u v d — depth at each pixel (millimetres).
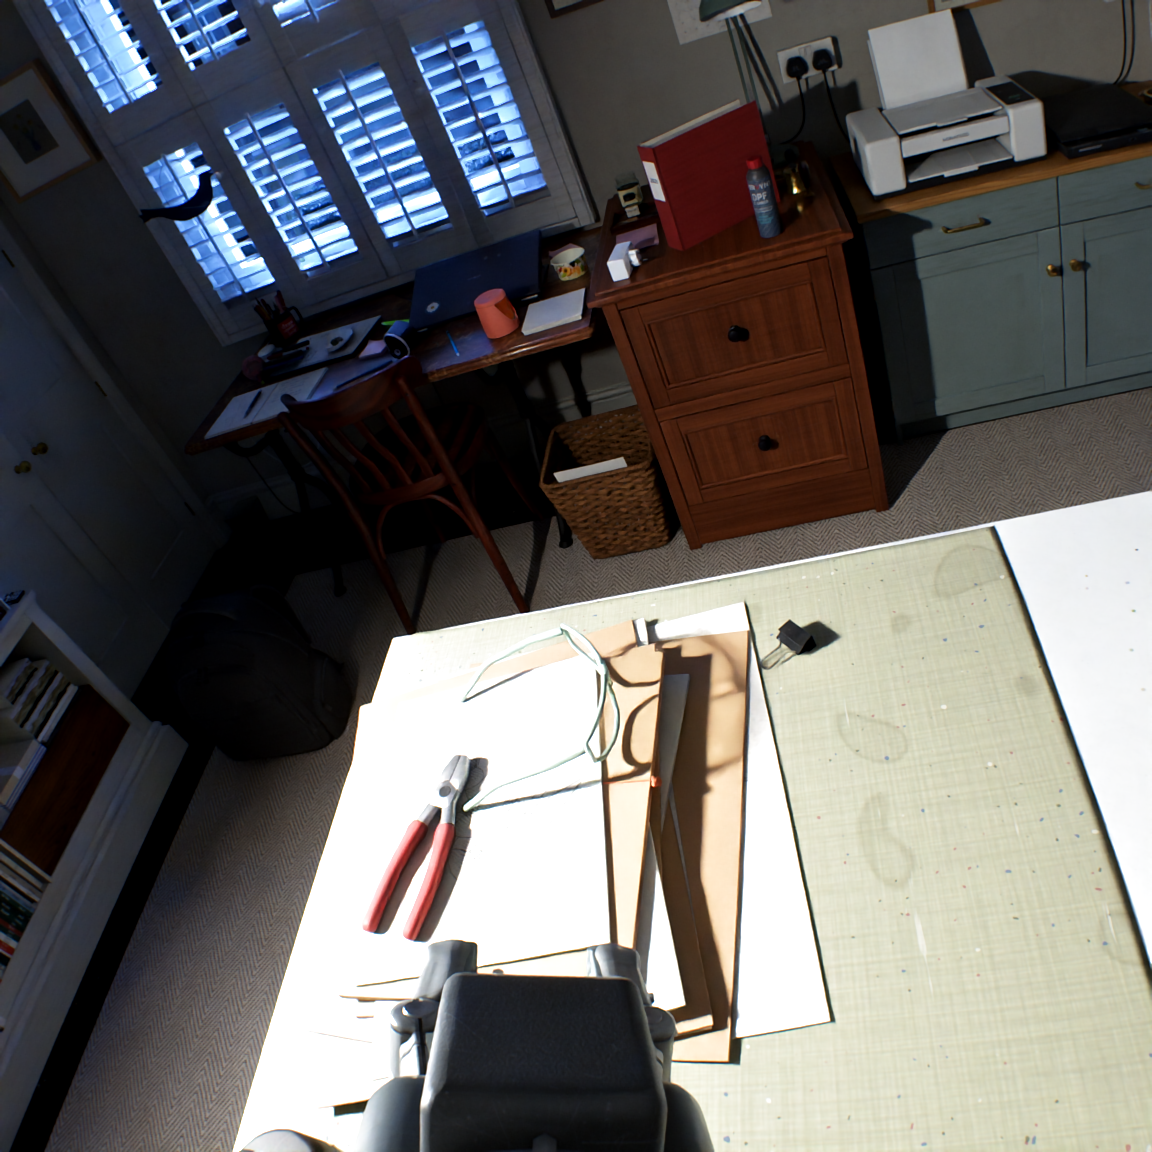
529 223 2522
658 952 608
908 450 2421
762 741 744
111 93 2369
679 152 1830
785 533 2338
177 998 1847
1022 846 598
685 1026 575
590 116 2340
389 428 2563
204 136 2394
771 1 2099
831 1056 539
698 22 2147
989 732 676
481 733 812
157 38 2208
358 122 2355
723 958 610
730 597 890
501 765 775
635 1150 104
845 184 2159
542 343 2040
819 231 1796
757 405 2092
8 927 1850
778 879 645
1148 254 1990
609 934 619
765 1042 560
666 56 2216
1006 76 2012
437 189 2469
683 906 644
